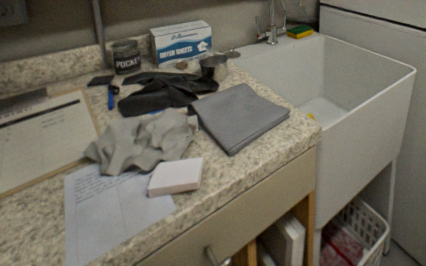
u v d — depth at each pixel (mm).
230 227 452
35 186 432
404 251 1148
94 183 436
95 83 727
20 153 492
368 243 1179
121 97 674
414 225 1086
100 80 742
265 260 692
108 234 361
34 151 496
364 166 831
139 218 381
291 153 520
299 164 541
